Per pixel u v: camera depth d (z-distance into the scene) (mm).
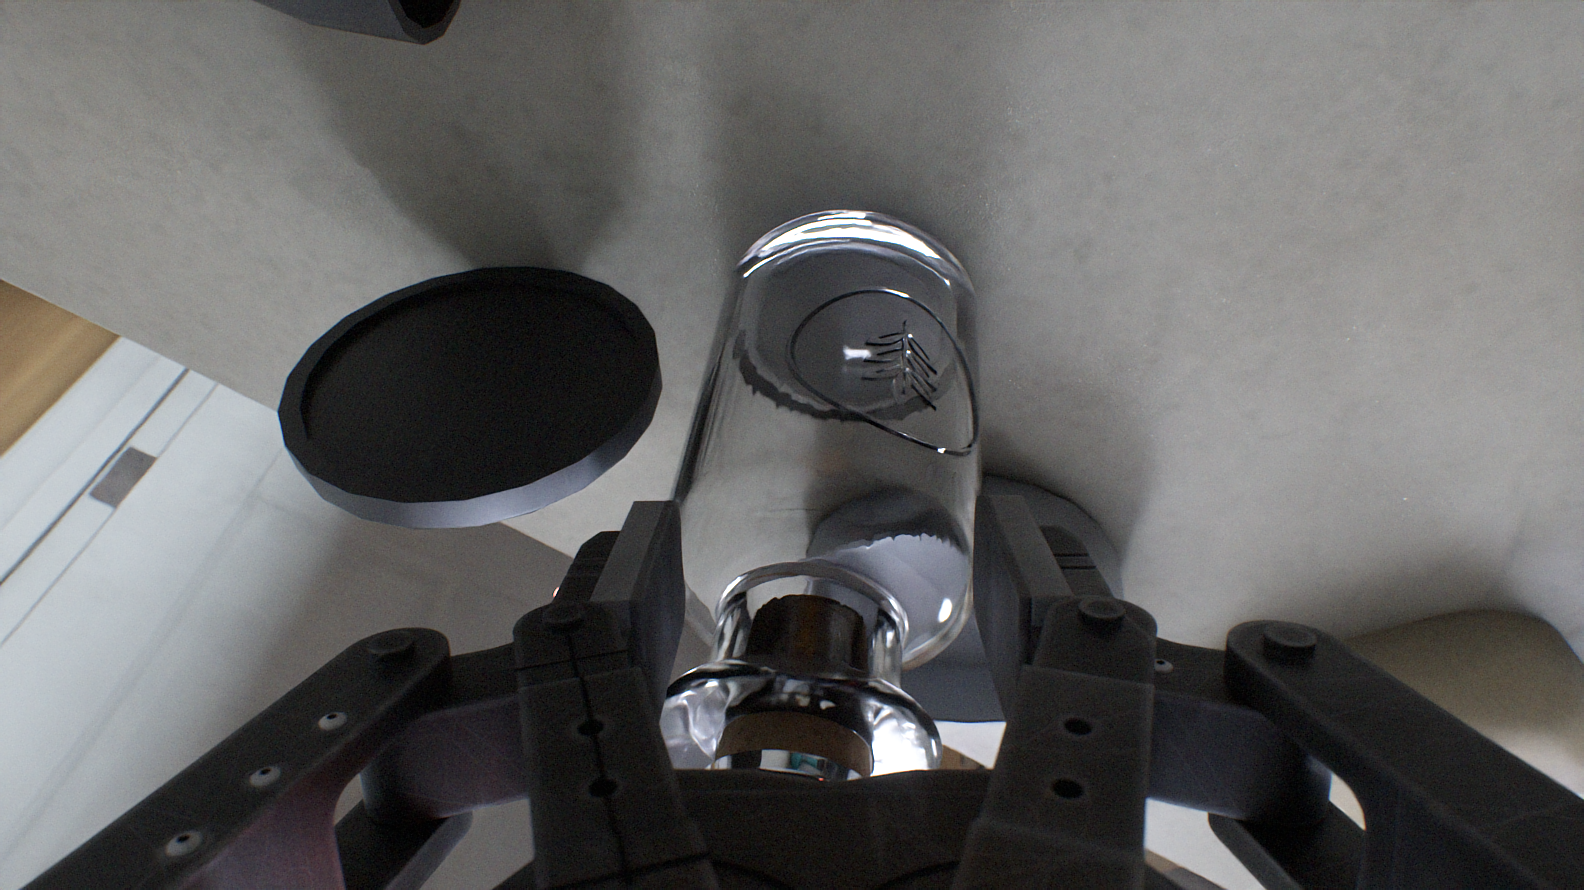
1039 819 82
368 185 229
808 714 148
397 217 234
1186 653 123
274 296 255
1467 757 96
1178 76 190
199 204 239
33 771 1082
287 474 1408
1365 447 243
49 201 244
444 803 121
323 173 228
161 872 88
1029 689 99
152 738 1148
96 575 1216
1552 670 265
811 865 87
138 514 1279
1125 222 211
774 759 141
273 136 224
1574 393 226
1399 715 102
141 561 1249
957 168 208
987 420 252
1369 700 105
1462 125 190
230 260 249
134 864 90
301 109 218
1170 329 227
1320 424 240
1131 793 85
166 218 243
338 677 116
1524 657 266
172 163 232
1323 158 197
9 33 216
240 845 93
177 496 1316
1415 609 279
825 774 140
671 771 90
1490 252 206
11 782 1069
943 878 85
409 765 119
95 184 239
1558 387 226
